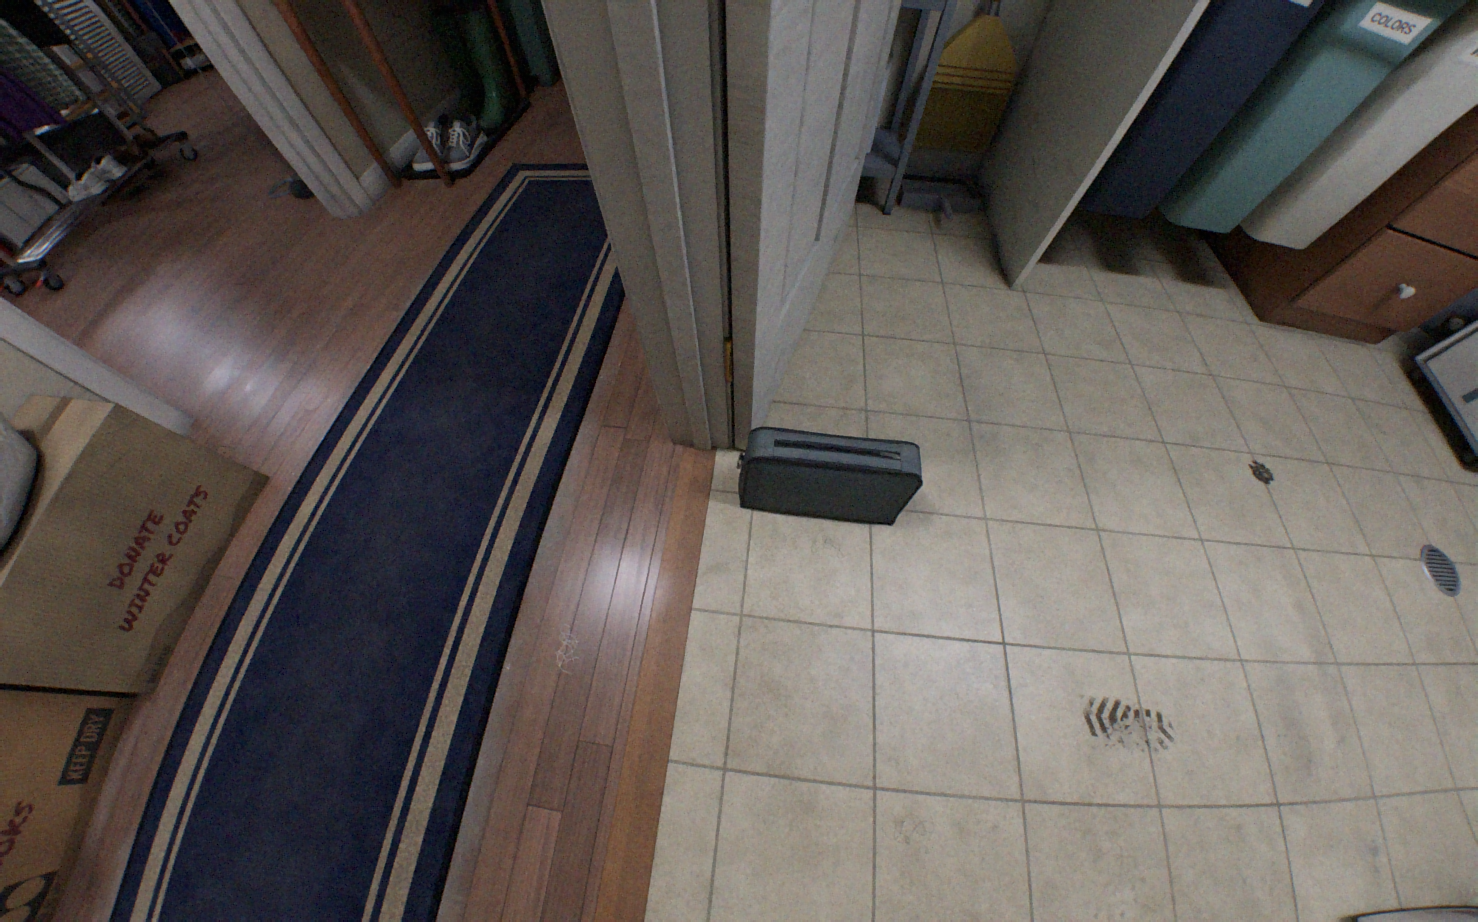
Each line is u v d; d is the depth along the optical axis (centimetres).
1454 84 50.3
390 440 86.6
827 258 97.8
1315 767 55.7
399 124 138.2
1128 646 66.4
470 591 71.5
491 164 143.1
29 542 44.8
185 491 67.5
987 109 110.9
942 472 82.4
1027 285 108.8
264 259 121.7
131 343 106.2
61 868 46.0
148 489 61.5
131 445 58.5
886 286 108.4
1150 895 50.2
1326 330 100.9
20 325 55.6
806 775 59.2
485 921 50.6
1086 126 80.0
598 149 35.9
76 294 122.1
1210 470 81.9
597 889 52.8
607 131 34.4
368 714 62.0
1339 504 77.6
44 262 116.6
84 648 51.8
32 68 100.5
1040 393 91.6
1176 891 50.1
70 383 66.3
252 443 87.7
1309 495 78.7
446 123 147.7
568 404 90.4
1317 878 48.5
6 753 41.7
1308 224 81.5
